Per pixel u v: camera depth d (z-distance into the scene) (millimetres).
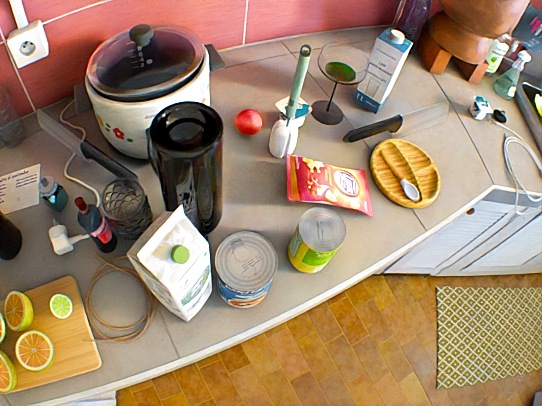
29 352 404
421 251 1287
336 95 832
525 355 1372
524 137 882
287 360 1349
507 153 815
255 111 709
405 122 727
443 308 1517
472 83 979
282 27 904
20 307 434
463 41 827
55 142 674
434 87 920
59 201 562
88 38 646
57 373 427
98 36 657
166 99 536
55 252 549
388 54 673
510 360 1361
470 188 732
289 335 1409
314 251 509
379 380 1321
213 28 805
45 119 575
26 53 553
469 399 1259
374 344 1411
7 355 400
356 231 641
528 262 1417
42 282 515
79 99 554
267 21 863
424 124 746
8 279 503
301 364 1344
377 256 618
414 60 981
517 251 1296
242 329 527
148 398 1190
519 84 1020
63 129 575
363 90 788
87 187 621
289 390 1279
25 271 519
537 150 862
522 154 835
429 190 704
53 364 433
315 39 959
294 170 649
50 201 543
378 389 1298
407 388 1301
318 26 958
